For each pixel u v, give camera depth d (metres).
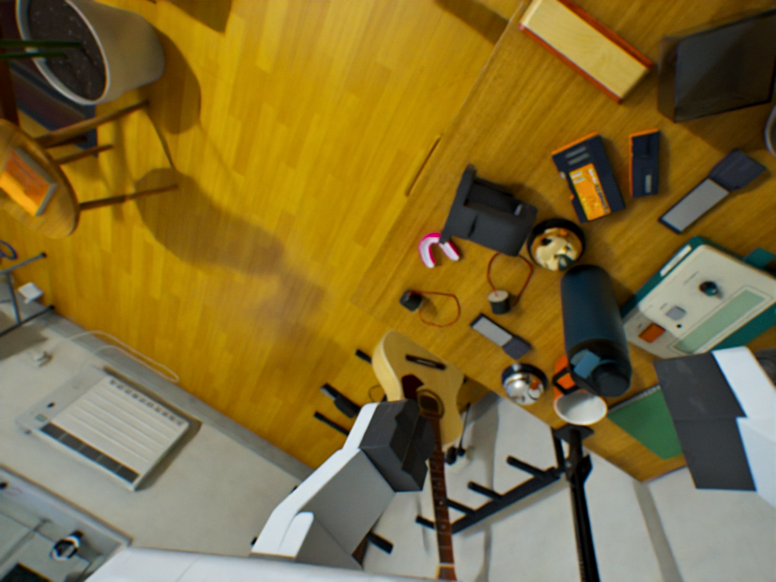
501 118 0.532
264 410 2.513
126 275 2.208
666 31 0.436
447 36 1.132
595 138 0.489
